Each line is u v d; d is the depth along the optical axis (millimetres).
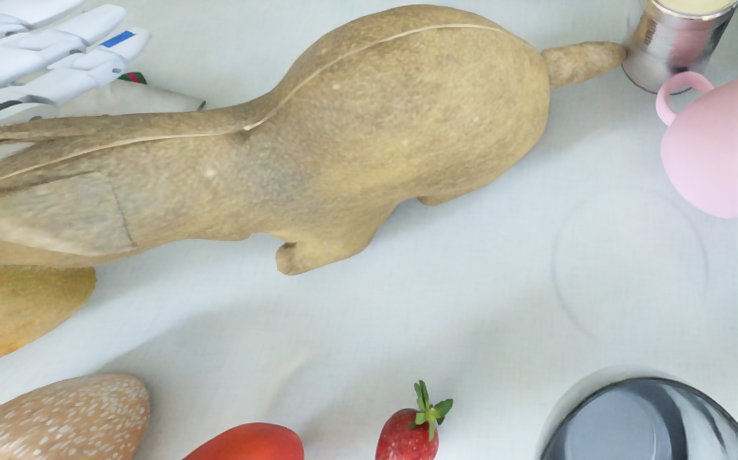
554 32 431
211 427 287
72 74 274
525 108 307
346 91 242
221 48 411
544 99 325
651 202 359
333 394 294
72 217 209
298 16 429
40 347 309
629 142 382
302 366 300
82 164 212
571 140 381
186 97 375
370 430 286
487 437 286
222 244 334
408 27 258
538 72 321
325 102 243
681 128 314
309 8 434
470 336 313
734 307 327
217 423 288
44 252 206
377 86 245
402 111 250
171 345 305
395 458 252
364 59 246
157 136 225
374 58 247
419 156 265
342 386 296
